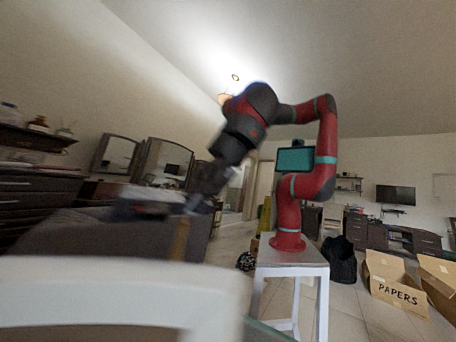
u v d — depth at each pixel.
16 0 1.385
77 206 1.330
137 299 0.080
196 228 1.144
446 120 2.750
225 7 1.444
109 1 1.653
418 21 1.422
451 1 1.332
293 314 0.834
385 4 1.322
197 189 0.289
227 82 2.290
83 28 1.580
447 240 2.867
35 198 1.170
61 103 1.458
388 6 1.332
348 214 2.840
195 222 1.138
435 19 1.418
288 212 0.668
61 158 1.455
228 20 1.527
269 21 1.476
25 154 1.349
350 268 1.568
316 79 2.030
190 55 1.960
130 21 1.762
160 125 2.022
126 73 1.767
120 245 0.859
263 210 2.718
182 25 1.659
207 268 0.087
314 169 0.586
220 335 0.075
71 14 1.544
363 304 1.329
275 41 1.627
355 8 1.343
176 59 2.061
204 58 1.960
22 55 1.367
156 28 1.753
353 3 1.317
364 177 3.467
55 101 1.439
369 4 1.321
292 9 1.378
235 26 1.560
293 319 0.831
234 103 0.350
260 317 1.067
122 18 1.758
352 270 1.572
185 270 0.085
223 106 0.384
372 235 2.866
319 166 0.563
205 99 2.629
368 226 2.907
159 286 0.077
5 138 1.300
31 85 1.377
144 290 0.079
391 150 3.395
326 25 1.454
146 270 0.086
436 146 3.163
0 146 1.299
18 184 1.110
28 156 1.342
